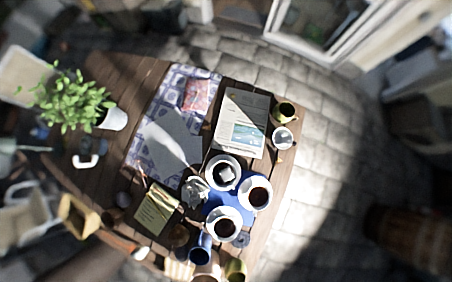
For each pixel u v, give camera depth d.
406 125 1.027
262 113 0.503
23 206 0.592
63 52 1.465
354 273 0.934
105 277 0.645
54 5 1.458
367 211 1.094
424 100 0.799
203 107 0.503
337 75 1.438
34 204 0.655
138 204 0.433
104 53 0.576
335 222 1.083
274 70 1.404
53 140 0.469
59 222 0.985
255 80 1.417
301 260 1.007
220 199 0.443
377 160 1.218
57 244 0.913
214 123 0.498
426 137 0.857
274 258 1.019
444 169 0.977
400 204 1.093
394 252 0.615
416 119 0.896
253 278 0.974
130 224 0.415
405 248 0.523
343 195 1.140
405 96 1.030
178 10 1.239
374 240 0.870
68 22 1.680
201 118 0.500
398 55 1.514
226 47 1.458
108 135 0.482
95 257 0.675
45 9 1.319
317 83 1.393
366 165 1.205
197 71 0.537
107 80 0.536
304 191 1.152
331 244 1.037
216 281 0.313
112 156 0.465
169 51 1.441
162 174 0.457
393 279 0.840
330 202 1.127
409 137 1.068
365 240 1.021
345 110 1.335
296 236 1.063
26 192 1.008
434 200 1.068
